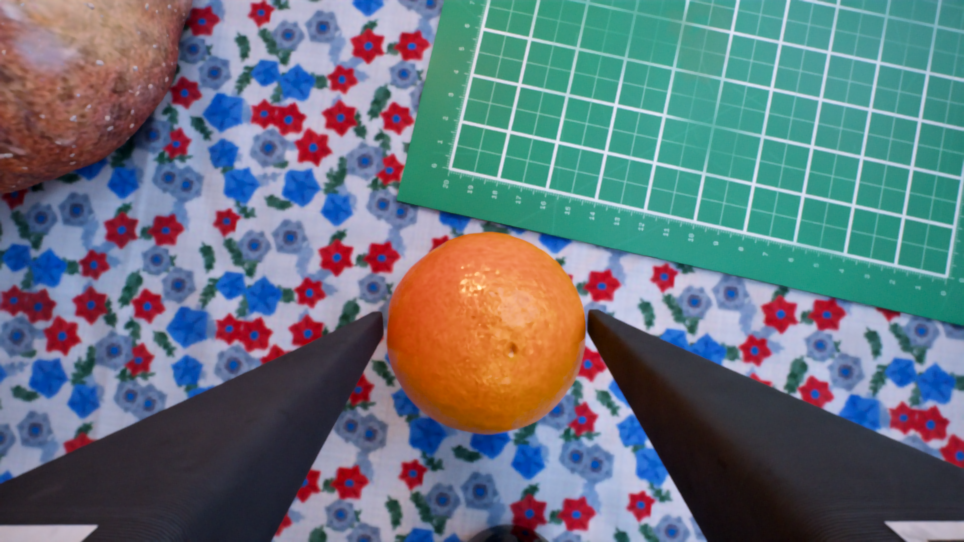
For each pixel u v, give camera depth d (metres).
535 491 0.181
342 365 0.099
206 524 0.050
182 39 0.195
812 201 0.185
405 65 0.193
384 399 0.184
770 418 0.065
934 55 0.188
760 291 0.185
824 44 0.189
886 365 0.182
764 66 0.189
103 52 0.151
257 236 0.189
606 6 0.191
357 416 0.184
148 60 0.165
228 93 0.193
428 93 0.190
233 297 0.188
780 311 0.184
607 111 0.188
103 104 0.158
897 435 0.181
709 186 0.186
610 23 0.191
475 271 0.117
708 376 0.081
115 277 0.189
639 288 0.186
